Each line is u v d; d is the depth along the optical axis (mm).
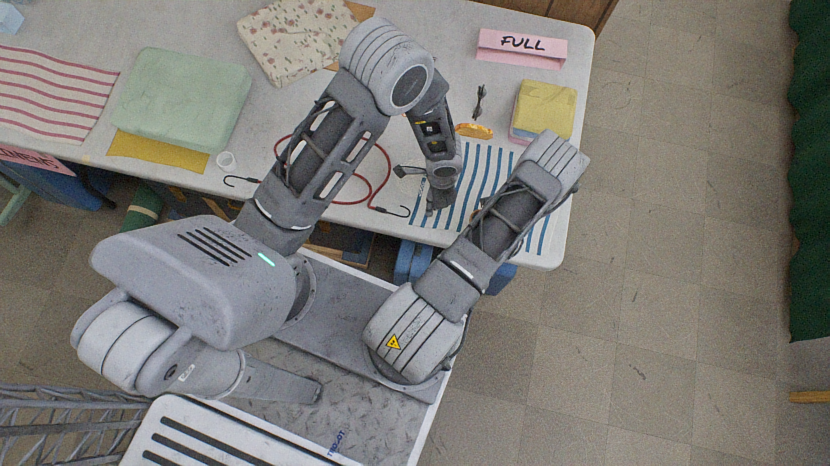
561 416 1906
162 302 279
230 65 1384
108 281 1994
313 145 711
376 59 650
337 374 951
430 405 941
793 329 1942
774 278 2097
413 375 743
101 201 2009
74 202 1961
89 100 1393
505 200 830
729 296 2068
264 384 526
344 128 700
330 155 692
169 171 1341
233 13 1496
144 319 277
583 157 838
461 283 759
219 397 409
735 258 2117
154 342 269
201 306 273
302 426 922
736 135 2290
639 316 2030
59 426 649
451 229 1321
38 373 1884
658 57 2400
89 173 1966
